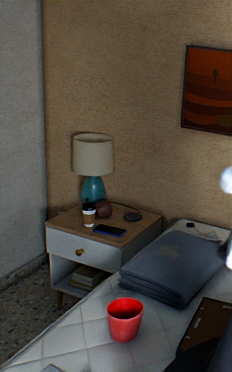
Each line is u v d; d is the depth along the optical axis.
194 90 1.860
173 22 1.842
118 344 1.149
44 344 1.119
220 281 1.514
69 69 2.102
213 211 2.018
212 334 1.163
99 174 1.939
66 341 1.138
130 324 1.129
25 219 2.254
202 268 1.438
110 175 2.182
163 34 1.873
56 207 2.377
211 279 1.520
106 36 1.978
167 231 1.874
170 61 1.895
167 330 1.227
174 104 1.944
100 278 2.051
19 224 2.219
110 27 1.959
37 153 2.244
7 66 1.945
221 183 0.451
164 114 1.976
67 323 1.209
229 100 1.814
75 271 2.019
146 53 1.927
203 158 1.963
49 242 1.915
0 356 1.749
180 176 2.033
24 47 2.019
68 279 2.074
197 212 2.051
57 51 2.100
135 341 1.168
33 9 2.025
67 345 1.124
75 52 2.063
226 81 1.796
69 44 2.064
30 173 2.223
